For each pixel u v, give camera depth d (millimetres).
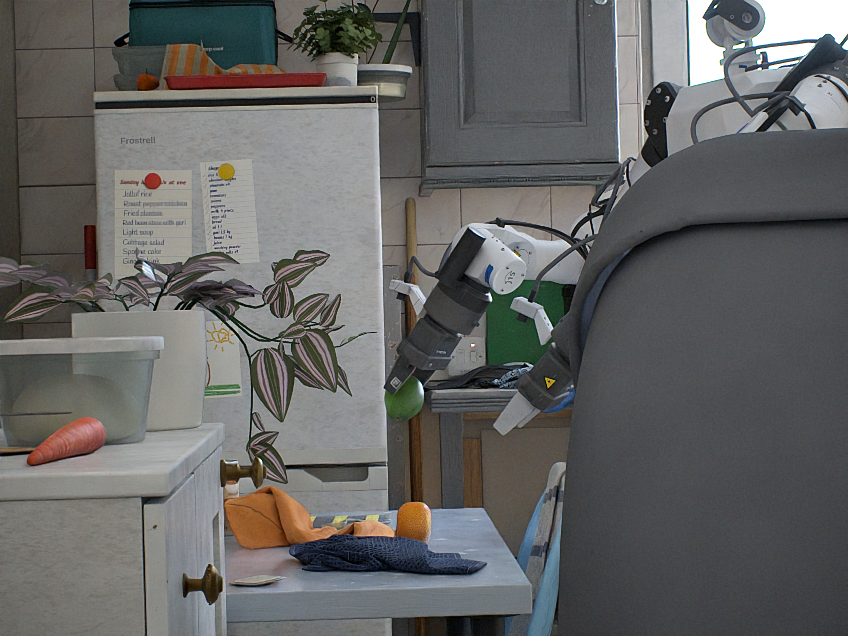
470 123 4312
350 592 2439
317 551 2638
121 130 3963
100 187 3963
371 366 3980
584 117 4310
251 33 4302
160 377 2229
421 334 3235
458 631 3315
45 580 1681
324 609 2438
